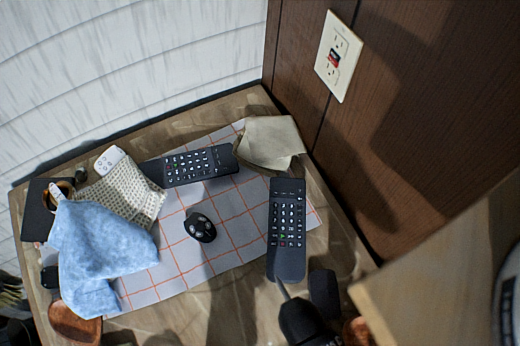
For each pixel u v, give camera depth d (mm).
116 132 643
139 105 616
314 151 636
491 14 210
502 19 202
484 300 152
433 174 363
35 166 589
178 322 489
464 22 240
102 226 500
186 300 506
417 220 423
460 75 272
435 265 161
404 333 145
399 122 385
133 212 540
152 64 550
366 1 341
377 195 495
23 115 479
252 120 634
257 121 635
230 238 552
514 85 220
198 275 521
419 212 414
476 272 159
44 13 362
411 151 386
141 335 475
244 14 550
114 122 618
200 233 540
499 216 175
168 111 672
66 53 437
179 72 597
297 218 551
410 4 286
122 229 505
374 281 157
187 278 520
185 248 540
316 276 520
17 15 338
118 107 592
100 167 580
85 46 447
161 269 522
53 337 455
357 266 543
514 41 202
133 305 494
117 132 645
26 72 419
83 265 450
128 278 512
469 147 297
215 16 526
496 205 178
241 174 603
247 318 499
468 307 151
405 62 333
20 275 900
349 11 376
